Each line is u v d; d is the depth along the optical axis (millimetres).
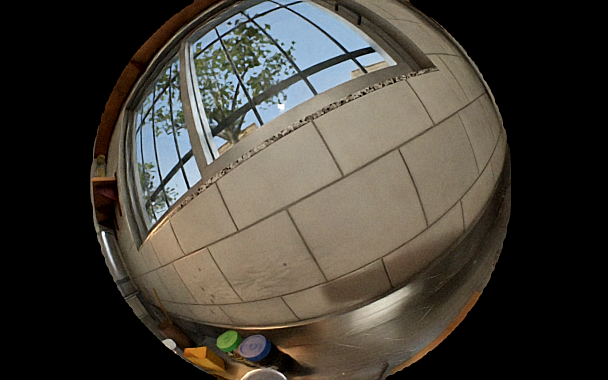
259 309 231
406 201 187
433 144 175
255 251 224
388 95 184
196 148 294
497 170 132
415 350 64
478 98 132
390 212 191
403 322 153
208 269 243
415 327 122
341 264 204
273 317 227
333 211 203
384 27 195
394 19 158
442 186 175
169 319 206
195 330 273
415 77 172
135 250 325
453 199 172
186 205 244
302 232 211
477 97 134
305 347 197
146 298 398
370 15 189
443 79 158
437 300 141
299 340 207
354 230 200
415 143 181
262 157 215
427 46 153
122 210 334
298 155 208
